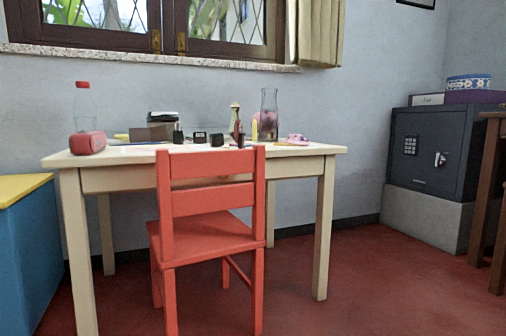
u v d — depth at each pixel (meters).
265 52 1.389
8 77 0.968
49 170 1.057
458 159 1.266
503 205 0.963
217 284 1.072
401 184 1.561
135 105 1.129
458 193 1.272
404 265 1.210
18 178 0.898
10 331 0.714
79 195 0.647
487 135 1.122
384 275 1.132
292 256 1.295
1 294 0.694
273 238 1.380
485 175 1.137
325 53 1.250
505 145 1.314
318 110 1.443
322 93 1.435
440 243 1.354
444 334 0.820
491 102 1.326
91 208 1.131
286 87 1.357
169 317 0.673
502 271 0.981
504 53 1.421
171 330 0.681
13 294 0.703
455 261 1.245
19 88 0.984
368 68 1.515
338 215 1.606
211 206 0.687
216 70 1.223
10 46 0.934
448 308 0.934
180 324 0.859
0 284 0.689
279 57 1.419
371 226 1.658
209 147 0.825
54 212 0.995
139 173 0.689
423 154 1.427
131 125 1.136
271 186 1.328
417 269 1.177
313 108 1.430
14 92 0.981
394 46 1.555
